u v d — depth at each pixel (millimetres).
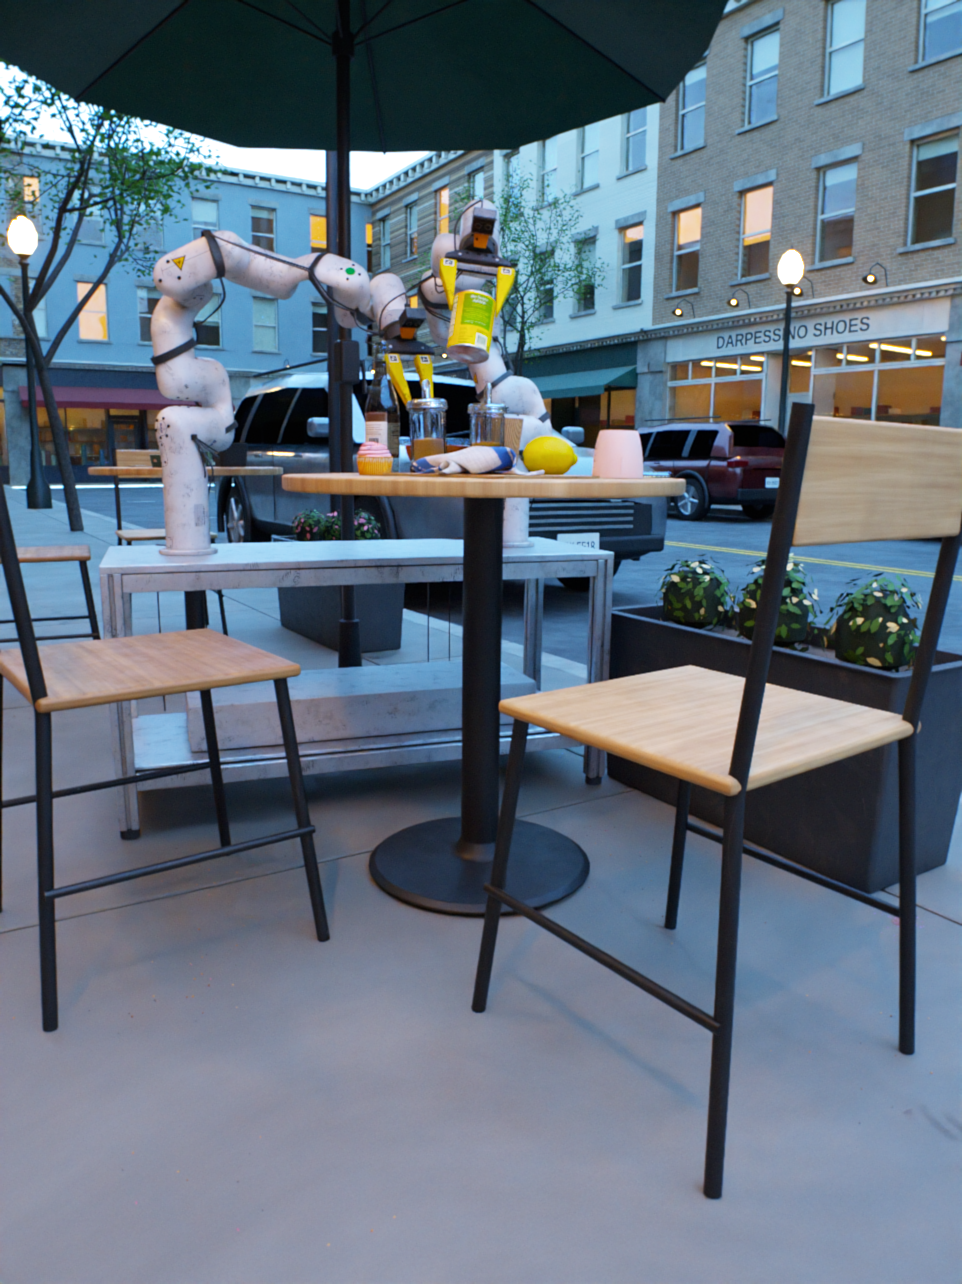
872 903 1187
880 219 16768
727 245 20031
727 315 19852
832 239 21269
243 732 1947
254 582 1817
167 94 2920
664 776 2060
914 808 1111
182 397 1897
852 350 19070
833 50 17305
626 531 5476
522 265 26746
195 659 1393
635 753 985
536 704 1156
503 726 2142
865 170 16908
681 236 21509
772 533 825
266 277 1816
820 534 847
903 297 16383
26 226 13571
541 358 26508
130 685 1227
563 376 25314
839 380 21552
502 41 2754
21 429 29859
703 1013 935
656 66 2651
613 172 22953
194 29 2693
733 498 14137
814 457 821
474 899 1556
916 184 16372
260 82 2918
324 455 6141
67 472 9682
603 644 2119
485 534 1578
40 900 1181
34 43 2436
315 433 5717
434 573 1942
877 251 16904
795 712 1129
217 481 8334
